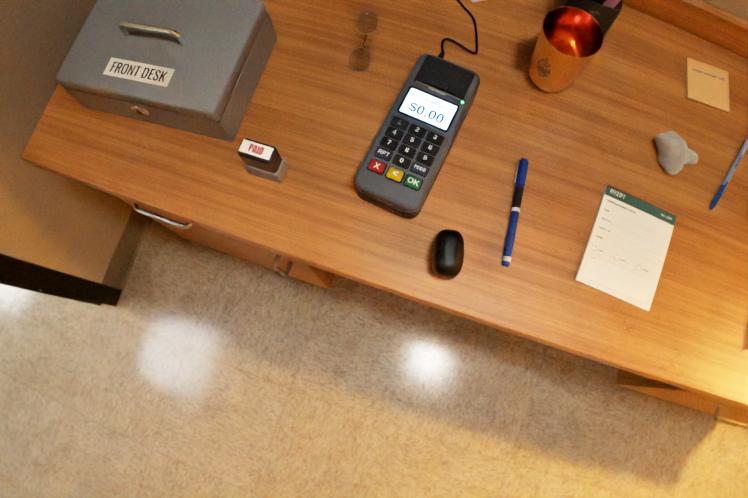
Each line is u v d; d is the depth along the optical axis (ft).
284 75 2.311
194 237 4.005
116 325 4.550
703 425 4.356
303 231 2.164
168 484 4.264
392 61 2.324
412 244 2.153
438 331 4.550
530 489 4.267
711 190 2.206
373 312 4.583
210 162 2.227
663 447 4.323
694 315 2.090
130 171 2.221
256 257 3.790
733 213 2.184
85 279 3.996
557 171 2.218
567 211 2.182
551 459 4.319
